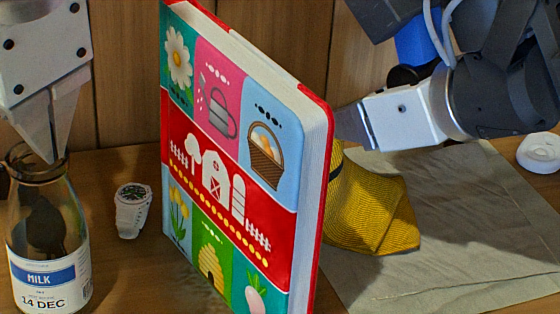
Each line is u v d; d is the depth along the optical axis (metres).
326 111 0.558
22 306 0.667
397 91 0.633
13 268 0.650
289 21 0.837
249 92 0.576
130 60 0.816
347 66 0.883
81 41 0.551
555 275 0.749
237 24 0.825
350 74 0.890
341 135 0.714
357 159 0.858
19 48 0.517
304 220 0.598
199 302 0.708
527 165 0.857
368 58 0.885
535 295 0.730
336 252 0.758
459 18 0.570
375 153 0.869
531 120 0.575
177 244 0.747
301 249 0.613
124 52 0.810
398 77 0.647
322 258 0.752
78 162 0.838
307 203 0.590
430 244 0.766
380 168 0.846
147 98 0.843
